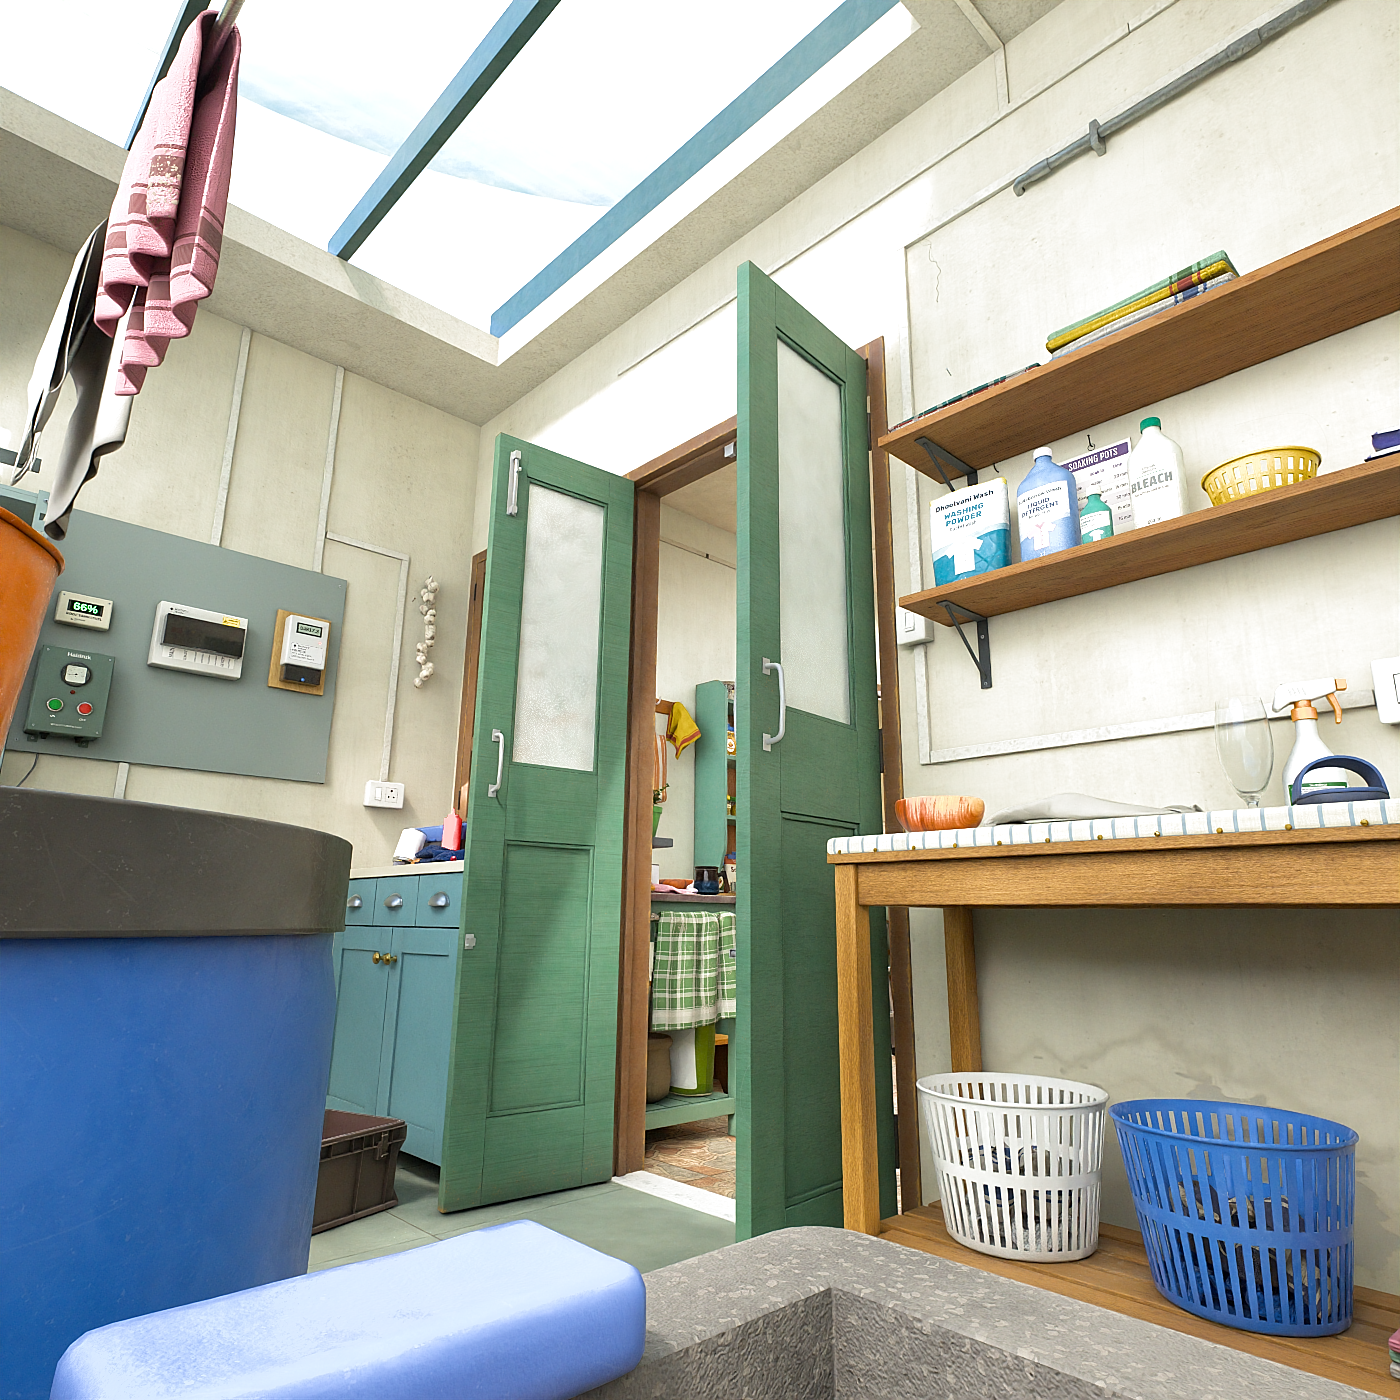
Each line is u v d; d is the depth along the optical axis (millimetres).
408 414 3589
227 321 3157
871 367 2257
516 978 2356
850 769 1924
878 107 2309
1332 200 1565
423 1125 2390
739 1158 1517
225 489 3040
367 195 2884
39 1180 229
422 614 3454
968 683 1909
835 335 2172
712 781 4226
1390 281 1397
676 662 4380
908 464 1960
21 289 2745
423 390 3560
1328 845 1076
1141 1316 1149
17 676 367
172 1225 262
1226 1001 1465
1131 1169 1243
